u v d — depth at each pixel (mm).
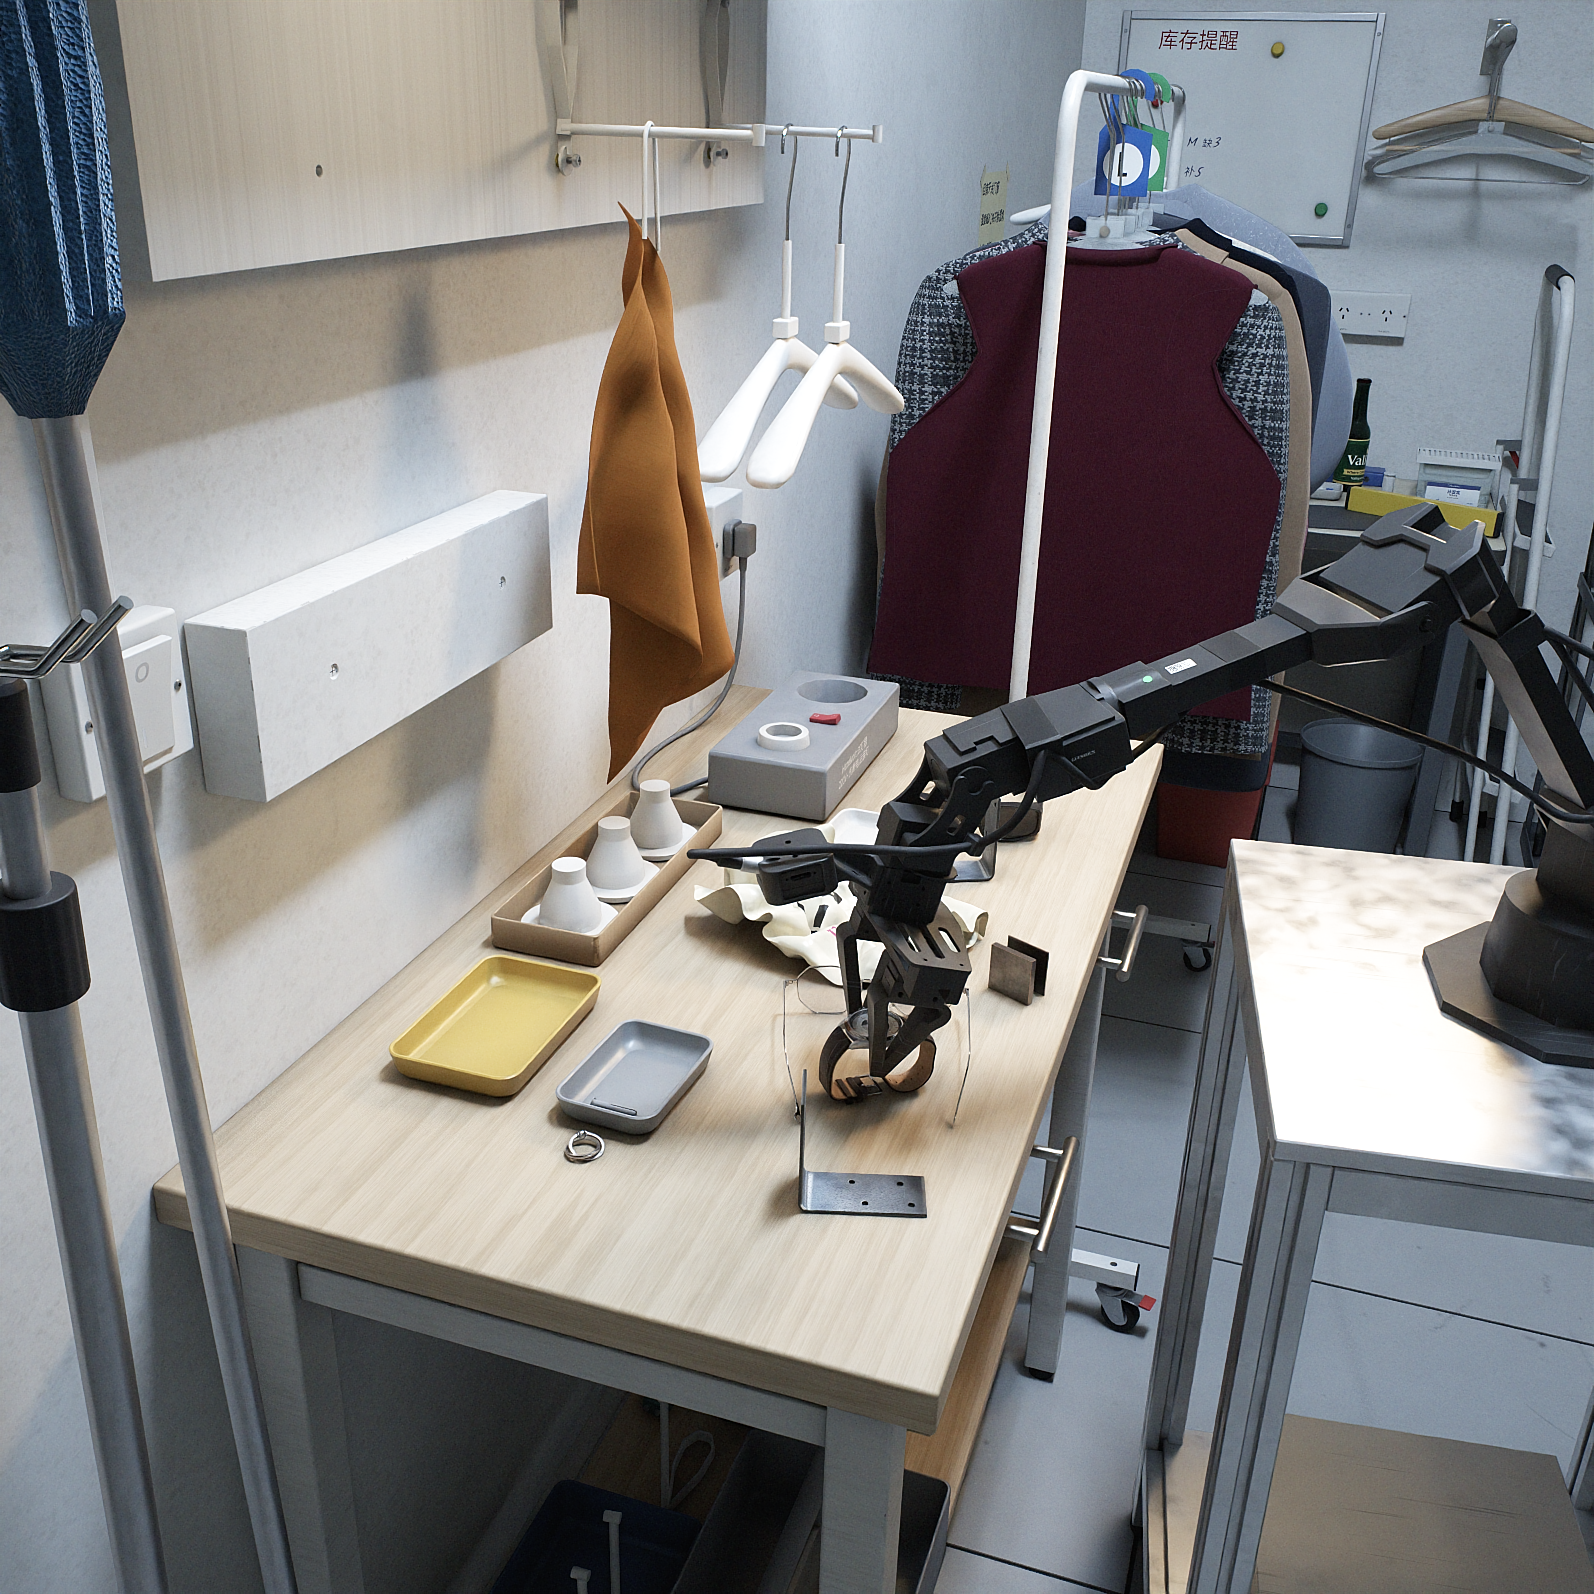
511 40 1074
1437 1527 1495
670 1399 949
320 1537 1101
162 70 773
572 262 1312
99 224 652
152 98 769
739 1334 866
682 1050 1112
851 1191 979
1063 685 2098
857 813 1480
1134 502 1975
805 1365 851
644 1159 1008
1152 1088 2601
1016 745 976
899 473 2063
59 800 850
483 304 1188
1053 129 3167
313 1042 1121
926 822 993
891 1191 980
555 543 1361
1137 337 1903
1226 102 3267
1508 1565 1458
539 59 1114
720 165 1451
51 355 658
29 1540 917
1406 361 3351
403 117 969
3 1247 861
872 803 1533
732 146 1472
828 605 2173
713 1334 867
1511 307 3250
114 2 738
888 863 998
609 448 1189
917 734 1705
